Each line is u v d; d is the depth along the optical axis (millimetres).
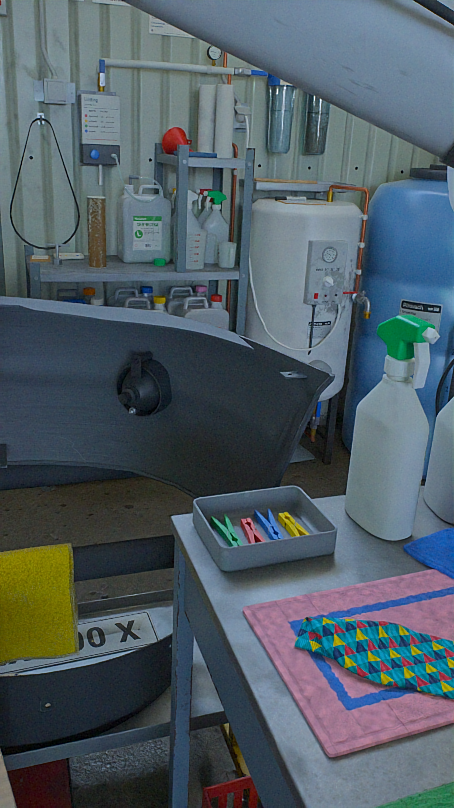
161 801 1447
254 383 1103
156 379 1231
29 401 1328
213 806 1441
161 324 1145
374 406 836
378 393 835
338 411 3443
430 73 380
